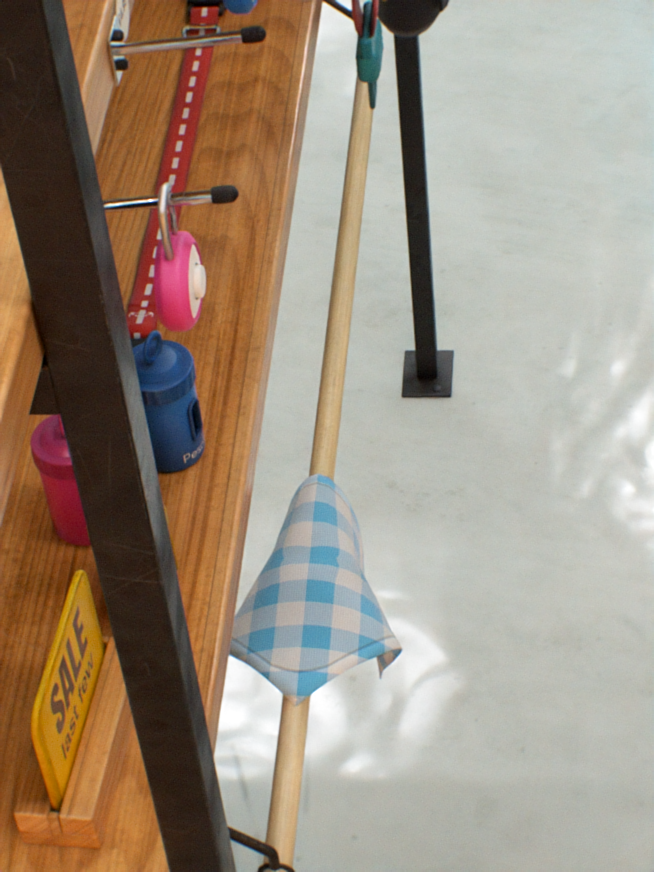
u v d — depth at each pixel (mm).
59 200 679
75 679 1027
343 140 2879
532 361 2541
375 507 2393
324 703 2203
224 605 1126
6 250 735
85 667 1044
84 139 680
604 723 2156
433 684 2209
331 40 3048
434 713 2182
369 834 2084
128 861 1016
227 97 1448
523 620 2260
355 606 1219
